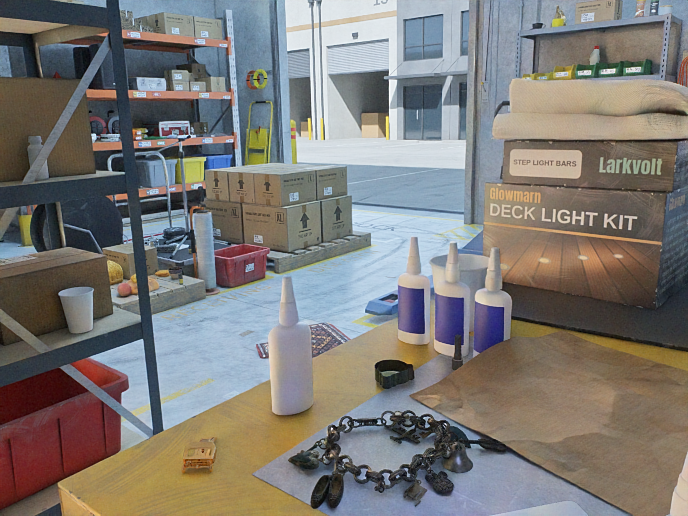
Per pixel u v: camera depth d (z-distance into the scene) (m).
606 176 0.765
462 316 0.617
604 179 0.768
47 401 1.915
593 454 0.443
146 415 2.318
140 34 6.254
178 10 7.605
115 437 1.746
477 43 5.759
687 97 0.684
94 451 1.699
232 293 3.918
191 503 0.400
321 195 4.827
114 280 3.740
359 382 0.576
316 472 0.431
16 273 1.518
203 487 0.417
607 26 4.626
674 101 0.695
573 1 5.153
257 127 7.967
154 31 6.703
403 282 0.659
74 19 1.414
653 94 0.704
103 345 1.585
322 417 0.511
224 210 4.917
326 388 0.565
